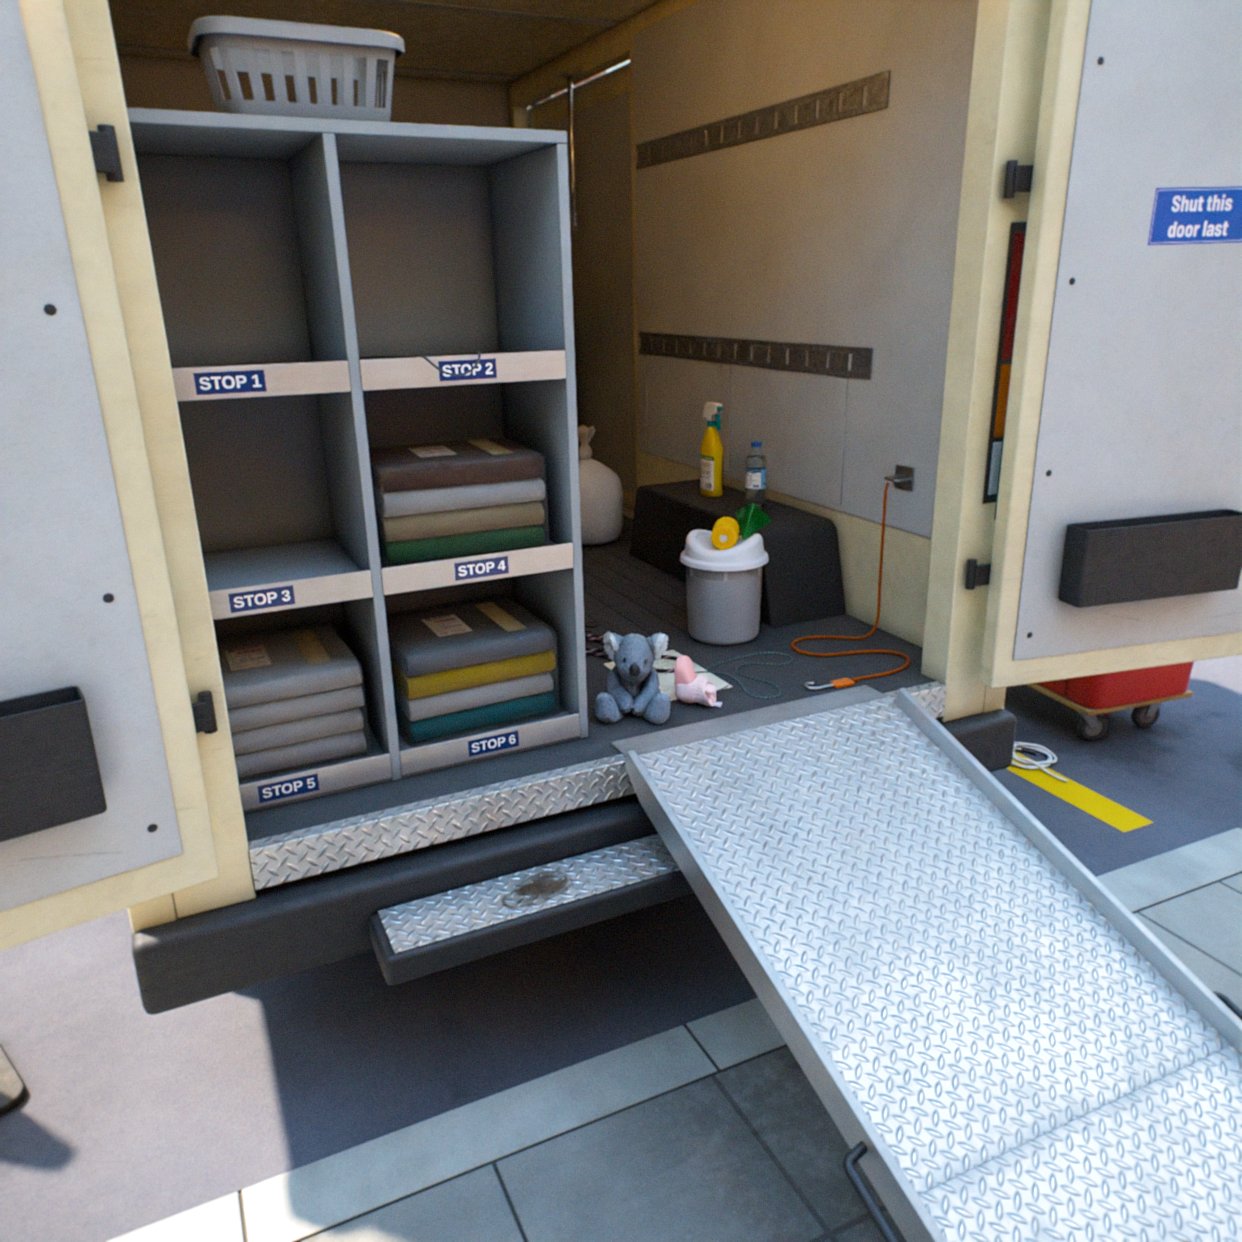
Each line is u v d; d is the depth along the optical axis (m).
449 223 2.137
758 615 2.731
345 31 1.679
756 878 1.847
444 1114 1.941
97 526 1.431
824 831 1.965
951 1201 1.415
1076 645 2.379
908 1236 1.387
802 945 1.737
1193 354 2.220
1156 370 2.207
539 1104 1.958
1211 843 2.800
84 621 1.452
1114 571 2.254
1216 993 1.740
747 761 2.104
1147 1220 1.429
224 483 2.088
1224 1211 1.454
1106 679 3.255
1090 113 1.988
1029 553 2.264
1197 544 2.293
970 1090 1.555
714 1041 2.107
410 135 1.691
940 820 2.028
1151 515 2.322
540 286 1.975
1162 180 2.073
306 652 2.035
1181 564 2.298
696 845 1.895
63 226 1.322
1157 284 2.143
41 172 1.296
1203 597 2.437
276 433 2.104
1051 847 1.963
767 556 2.688
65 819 1.436
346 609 2.206
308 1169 1.832
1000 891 1.892
